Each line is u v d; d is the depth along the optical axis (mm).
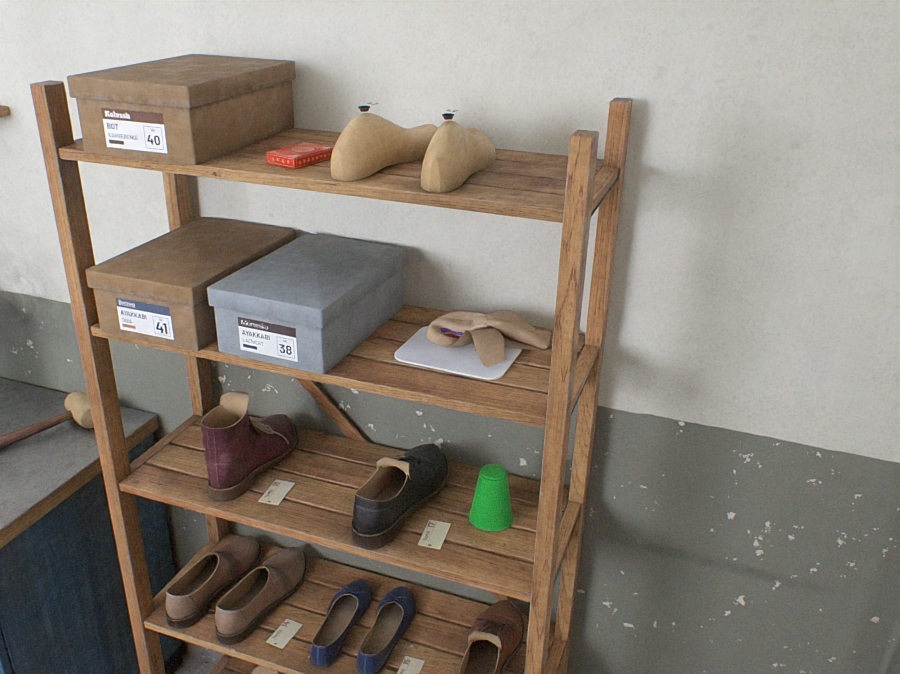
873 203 1263
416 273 1586
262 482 1630
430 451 1659
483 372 1342
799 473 1480
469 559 1440
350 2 1417
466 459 1722
